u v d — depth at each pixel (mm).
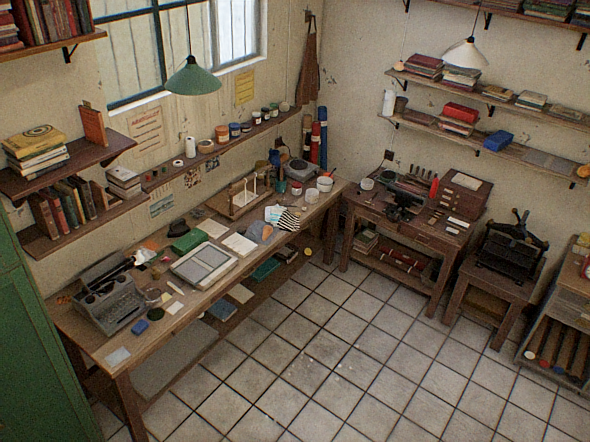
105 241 2765
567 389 3284
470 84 3037
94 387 2903
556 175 2903
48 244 2199
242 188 3475
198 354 3124
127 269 2628
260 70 3319
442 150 3618
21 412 2151
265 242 3049
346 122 4048
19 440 2210
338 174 4392
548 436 2996
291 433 2941
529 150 3135
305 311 3771
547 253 3489
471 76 3000
